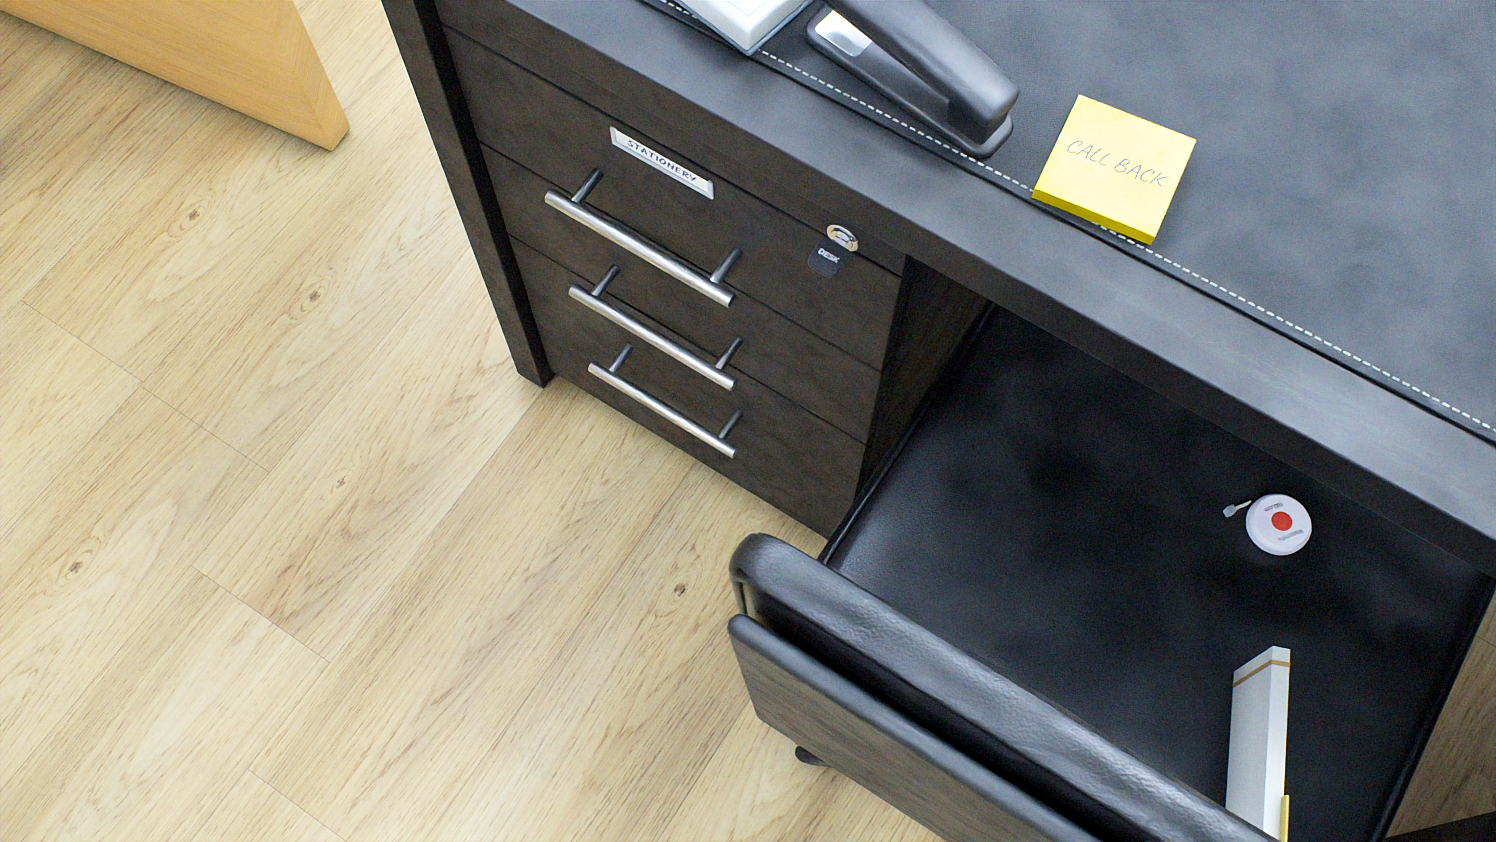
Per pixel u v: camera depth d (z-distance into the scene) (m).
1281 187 0.812
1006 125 0.820
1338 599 0.993
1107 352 0.799
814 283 0.976
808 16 0.862
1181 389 0.785
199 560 1.481
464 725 1.411
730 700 1.422
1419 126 0.830
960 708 0.550
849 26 0.848
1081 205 0.795
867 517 1.030
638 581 1.473
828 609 0.564
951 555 1.008
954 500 1.024
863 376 1.058
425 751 1.401
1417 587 1.000
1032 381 1.062
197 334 1.591
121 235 1.644
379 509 1.505
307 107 1.601
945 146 0.823
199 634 1.449
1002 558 1.008
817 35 0.846
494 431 1.543
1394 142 0.825
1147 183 0.801
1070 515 1.022
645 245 1.000
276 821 1.372
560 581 1.473
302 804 1.379
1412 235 0.799
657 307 1.188
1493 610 1.462
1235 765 0.932
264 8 1.440
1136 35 0.857
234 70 1.603
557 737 1.407
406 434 1.541
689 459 1.530
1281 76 0.845
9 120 1.711
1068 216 0.804
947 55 0.786
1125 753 0.543
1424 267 0.791
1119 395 1.055
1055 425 1.046
